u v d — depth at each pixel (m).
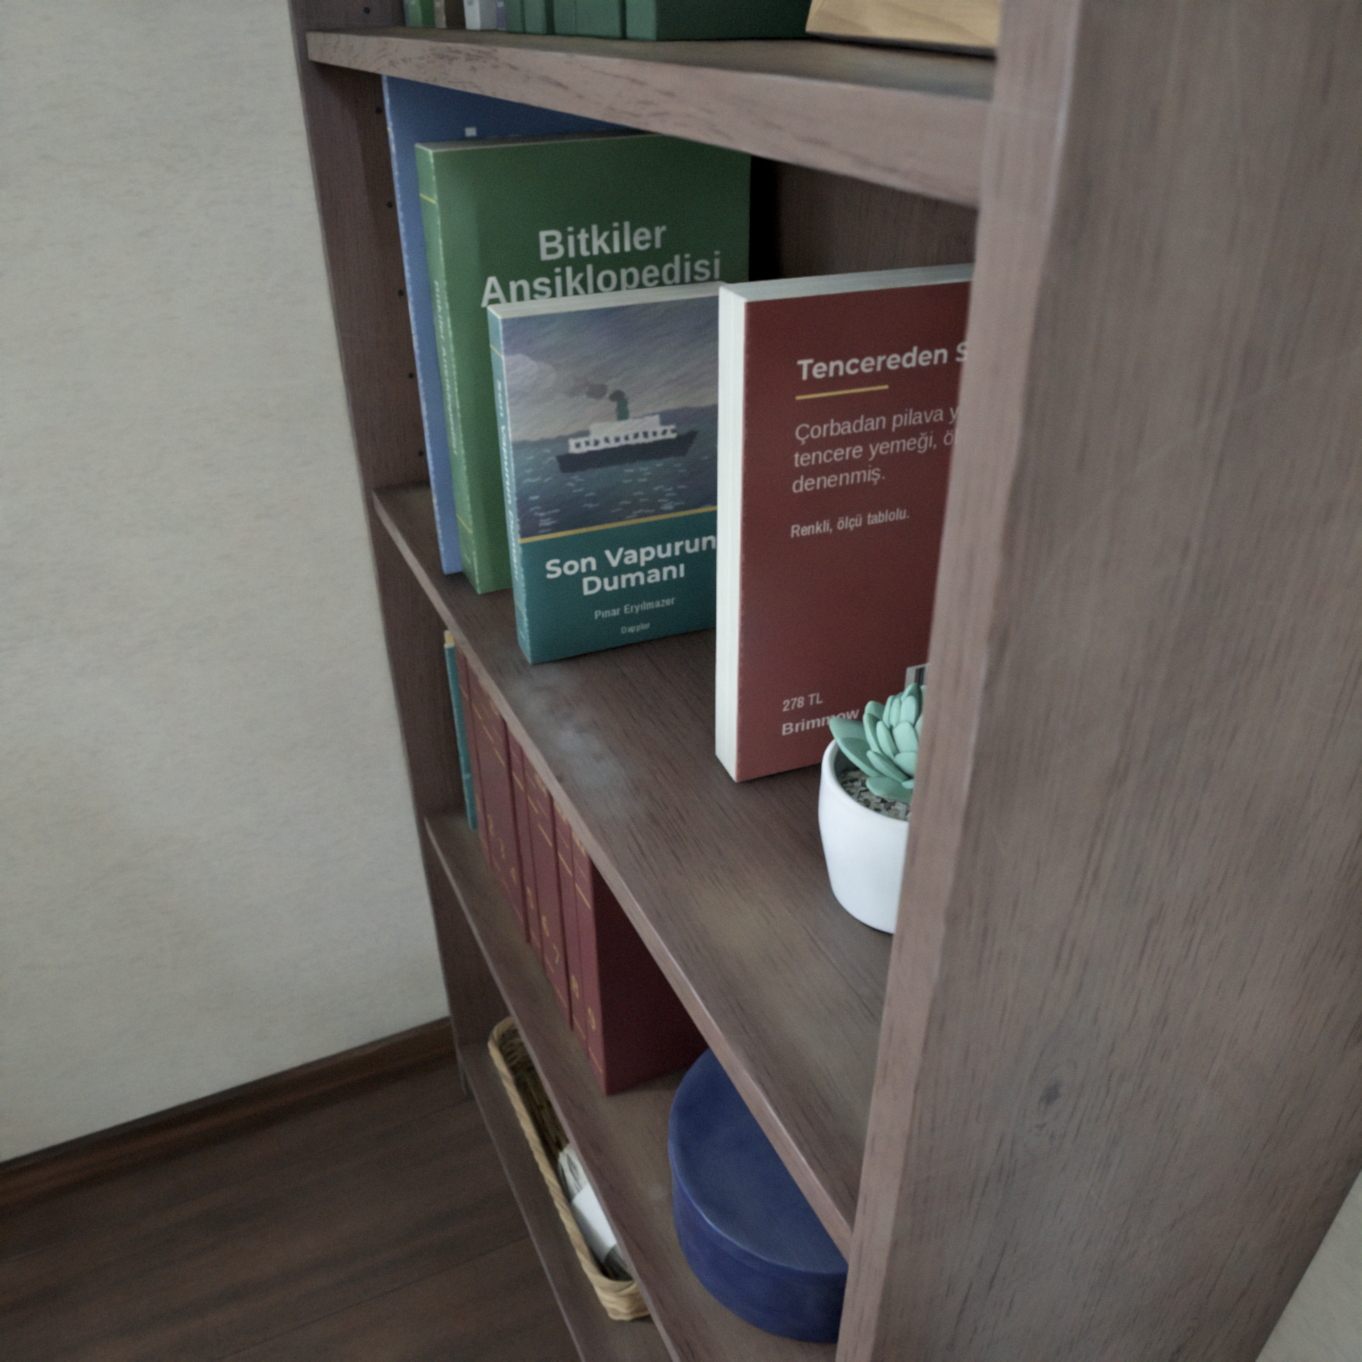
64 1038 1.121
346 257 0.826
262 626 1.007
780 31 0.440
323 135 0.780
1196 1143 0.396
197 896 1.110
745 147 0.270
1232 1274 0.496
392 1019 1.300
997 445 0.204
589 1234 1.011
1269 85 0.185
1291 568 0.253
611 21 0.445
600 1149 0.778
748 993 0.460
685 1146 0.689
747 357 0.464
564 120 0.674
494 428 0.708
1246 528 0.239
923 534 0.542
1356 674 0.288
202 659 0.997
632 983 0.767
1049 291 0.186
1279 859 0.318
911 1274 0.345
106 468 0.887
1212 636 0.252
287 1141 1.266
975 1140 0.319
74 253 0.806
